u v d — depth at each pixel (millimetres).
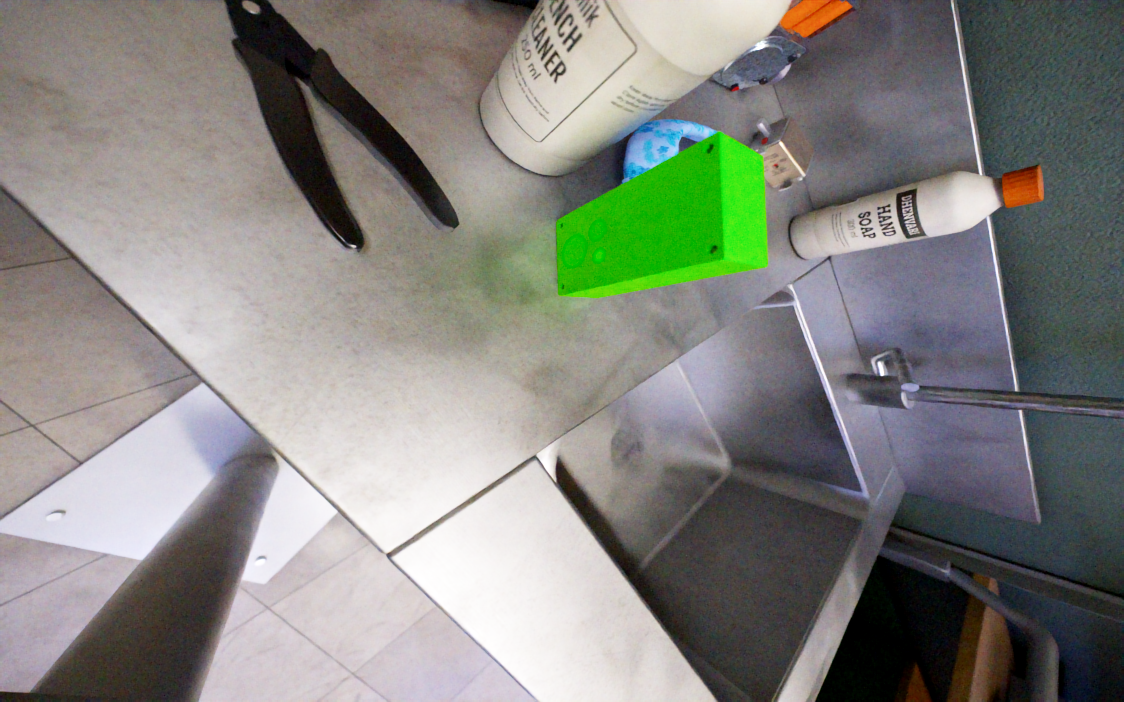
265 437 126
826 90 325
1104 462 365
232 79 125
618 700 209
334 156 141
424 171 152
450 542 160
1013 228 312
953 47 265
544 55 129
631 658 216
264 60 123
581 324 206
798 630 351
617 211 157
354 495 140
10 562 602
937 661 735
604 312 216
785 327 383
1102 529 401
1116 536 396
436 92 165
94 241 106
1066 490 402
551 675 185
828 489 480
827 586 380
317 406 135
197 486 720
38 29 102
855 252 385
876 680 684
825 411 412
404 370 152
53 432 633
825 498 480
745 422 515
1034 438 393
